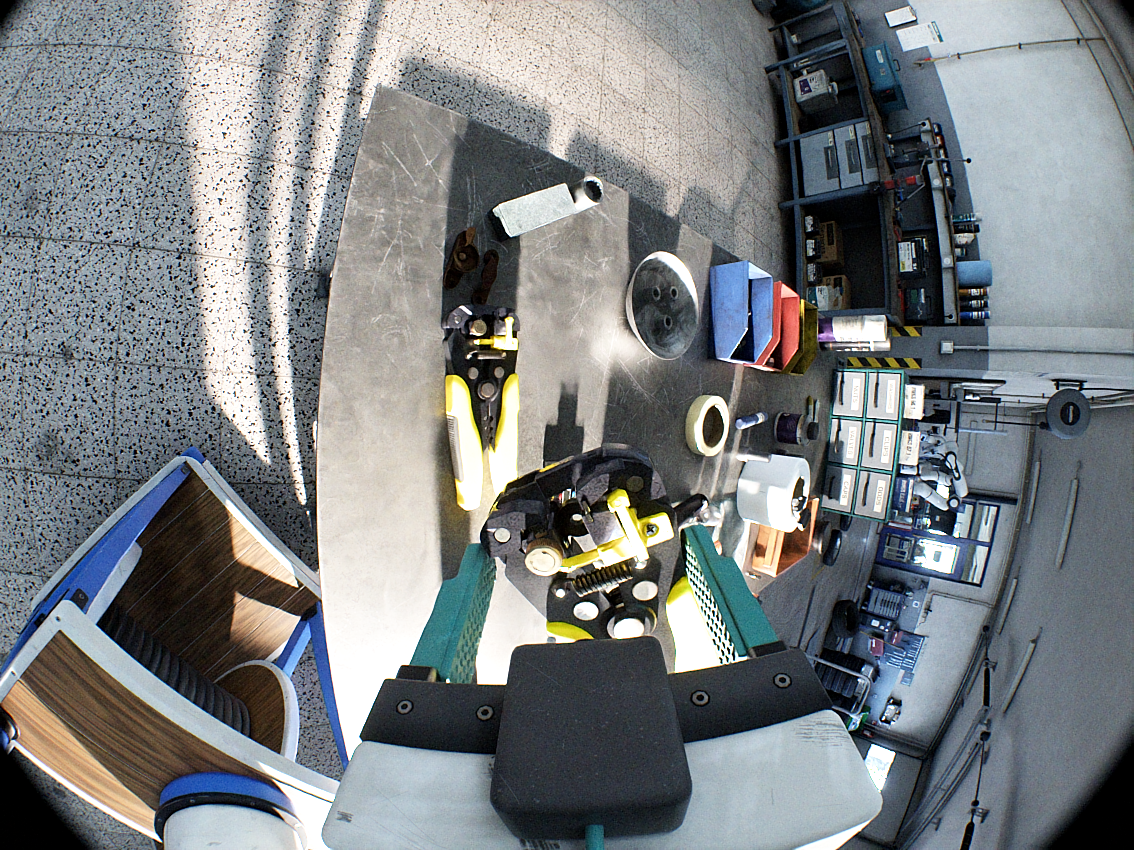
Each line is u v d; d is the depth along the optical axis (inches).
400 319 13.62
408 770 2.29
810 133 100.33
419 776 2.25
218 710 17.29
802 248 105.83
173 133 26.00
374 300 12.99
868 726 267.81
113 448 24.98
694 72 81.77
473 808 2.01
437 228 14.26
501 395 15.57
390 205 13.05
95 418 23.73
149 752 6.57
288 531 36.78
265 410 35.43
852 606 204.05
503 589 16.75
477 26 46.72
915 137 91.83
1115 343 43.54
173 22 22.06
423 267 14.04
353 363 12.65
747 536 31.88
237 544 28.95
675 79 76.67
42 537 18.35
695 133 81.23
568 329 18.47
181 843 4.34
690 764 2.26
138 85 21.84
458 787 2.18
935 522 264.70
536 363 17.43
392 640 13.48
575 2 57.77
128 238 24.89
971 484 249.27
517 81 51.88
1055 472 145.87
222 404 32.56
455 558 15.26
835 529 169.90
